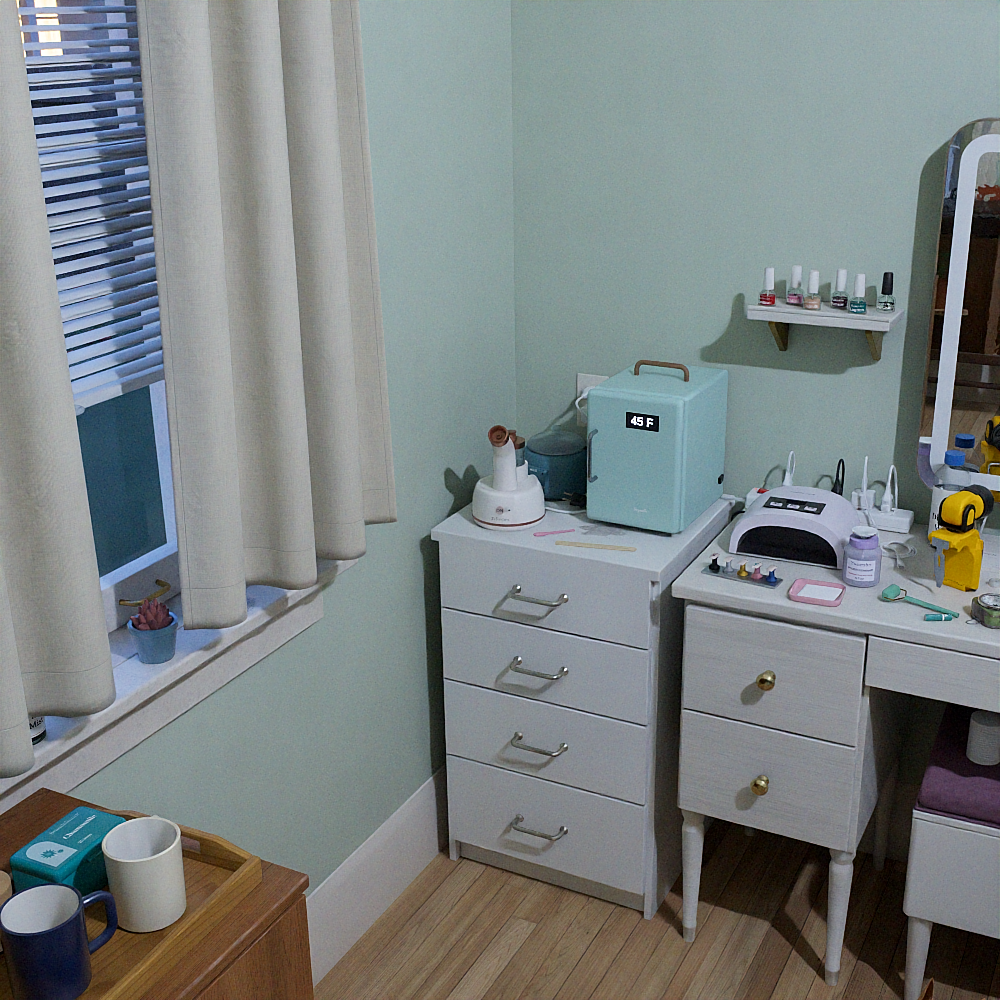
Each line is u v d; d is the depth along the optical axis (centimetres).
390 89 222.2
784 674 219.6
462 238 251.6
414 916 259.7
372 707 247.8
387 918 259.2
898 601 215.9
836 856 228.9
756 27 235.0
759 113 239.5
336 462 197.0
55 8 159.2
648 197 254.4
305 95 178.4
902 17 223.4
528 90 258.7
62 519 150.0
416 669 261.0
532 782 257.2
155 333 182.1
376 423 209.9
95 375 175.2
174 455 172.6
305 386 194.2
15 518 150.0
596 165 257.2
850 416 249.8
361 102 191.3
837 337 246.1
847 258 240.6
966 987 238.6
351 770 244.3
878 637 210.0
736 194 246.3
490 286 264.6
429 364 247.6
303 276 188.0
